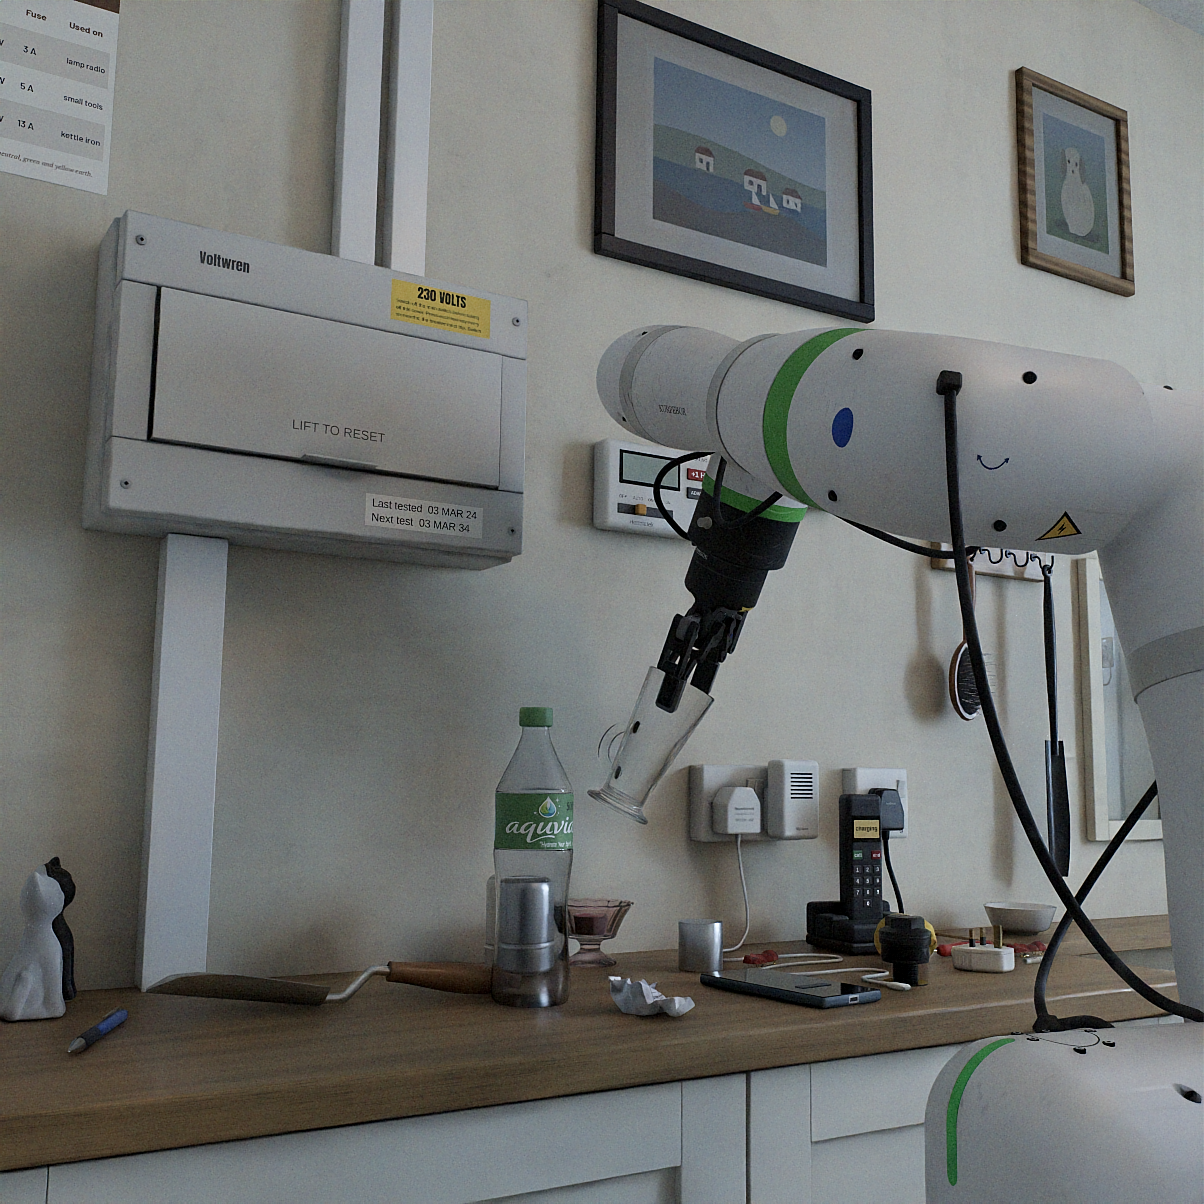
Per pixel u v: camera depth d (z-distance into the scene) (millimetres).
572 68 1496
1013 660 1781
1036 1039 637
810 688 1585
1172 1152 590
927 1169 644
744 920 1496
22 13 1179
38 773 1119
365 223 1309
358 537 1199
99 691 1153
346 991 1061
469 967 1104
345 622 1280
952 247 1805
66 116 1189
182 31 1257
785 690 1564
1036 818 1771
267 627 1239
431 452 1233
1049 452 741
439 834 1309
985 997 1141
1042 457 740
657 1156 941
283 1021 989
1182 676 768
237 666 1219
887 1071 1064
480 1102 859
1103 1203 575
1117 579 815
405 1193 840
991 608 1769
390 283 1236
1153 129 2087
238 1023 978
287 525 1157
